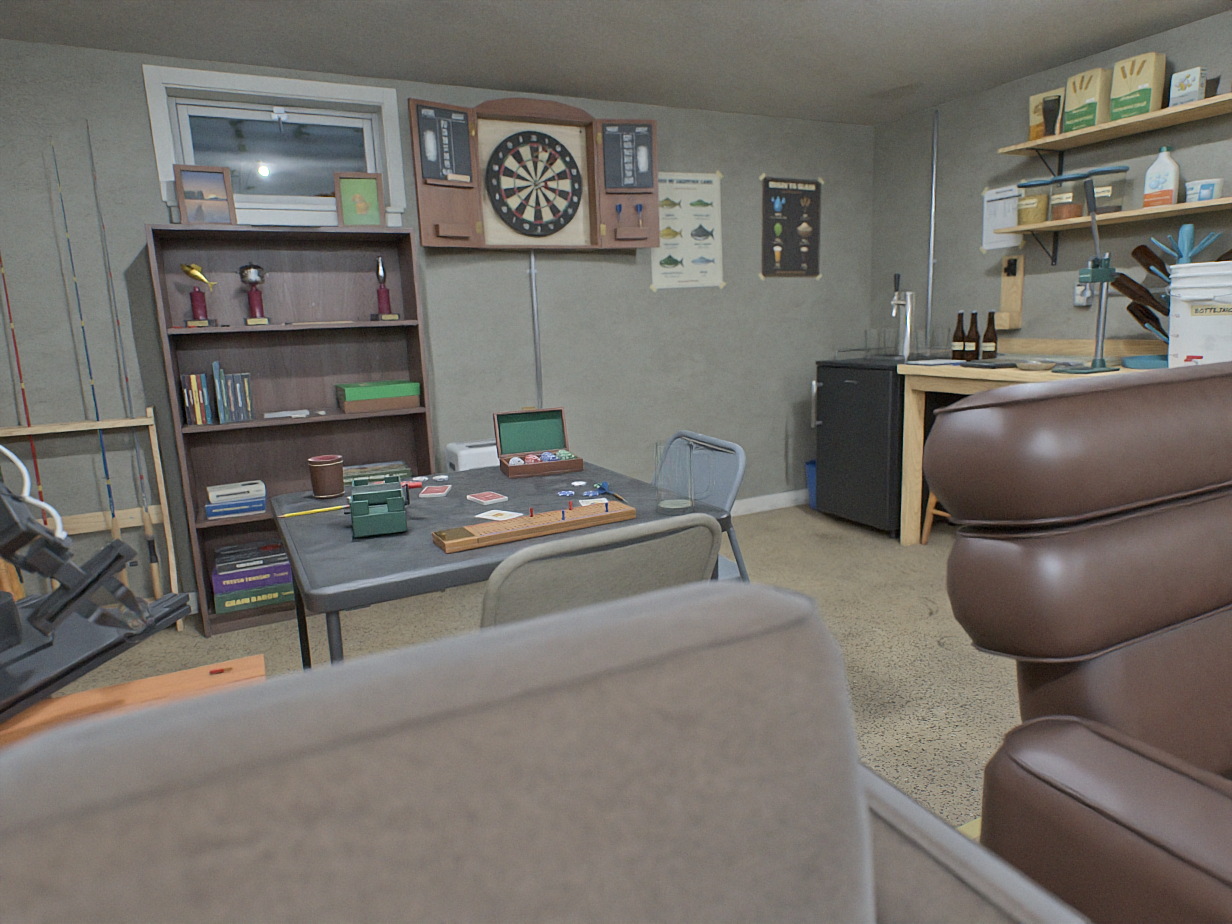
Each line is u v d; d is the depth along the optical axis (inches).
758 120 156.86
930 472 42.74
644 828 20.83
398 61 116.49
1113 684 40.87
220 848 16.52
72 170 108.19
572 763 20.02
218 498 113.53
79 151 108.24
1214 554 42.83
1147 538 40.86
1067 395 38.49
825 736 23.68
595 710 20.61
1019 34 115.57
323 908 17.32
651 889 20.85
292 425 124.44
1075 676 41.58
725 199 156.08
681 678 21.87
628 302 149.66
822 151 165.11
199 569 111.10
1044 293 139.07
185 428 107.92
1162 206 110.77
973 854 30.76
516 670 20.84
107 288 111.93
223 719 18.46
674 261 152.82
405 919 18.06
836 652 24.61
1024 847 36.13
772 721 22.79
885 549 141.51
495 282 137.30
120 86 109.25
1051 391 39.00
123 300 112.99
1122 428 38.95
